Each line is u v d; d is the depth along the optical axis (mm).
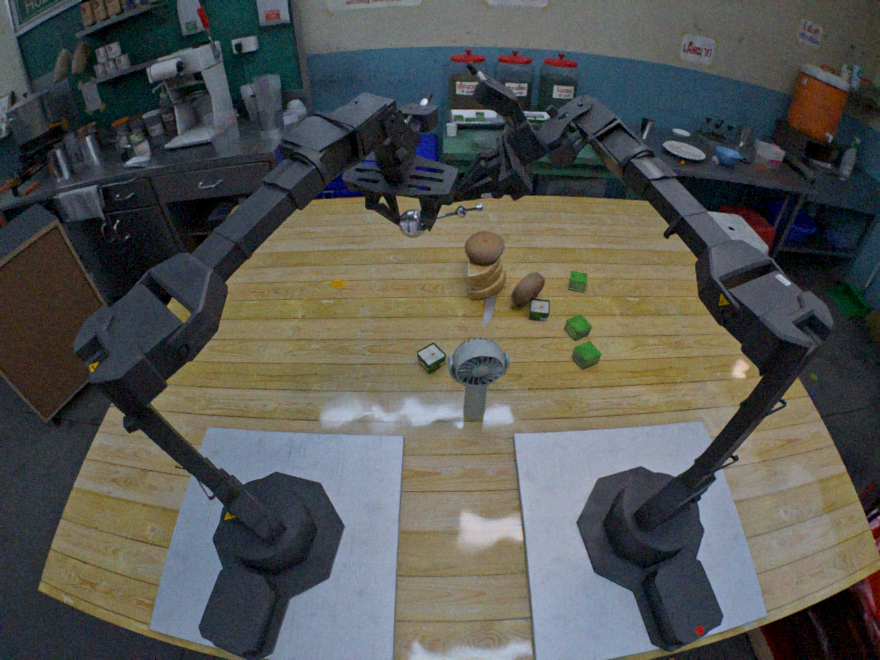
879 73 1501
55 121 1514
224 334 906
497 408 762
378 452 686
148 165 1501
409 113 493
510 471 670
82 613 935
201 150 1556
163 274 309
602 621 476
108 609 454
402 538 590
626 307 957
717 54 1723
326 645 460
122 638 912
